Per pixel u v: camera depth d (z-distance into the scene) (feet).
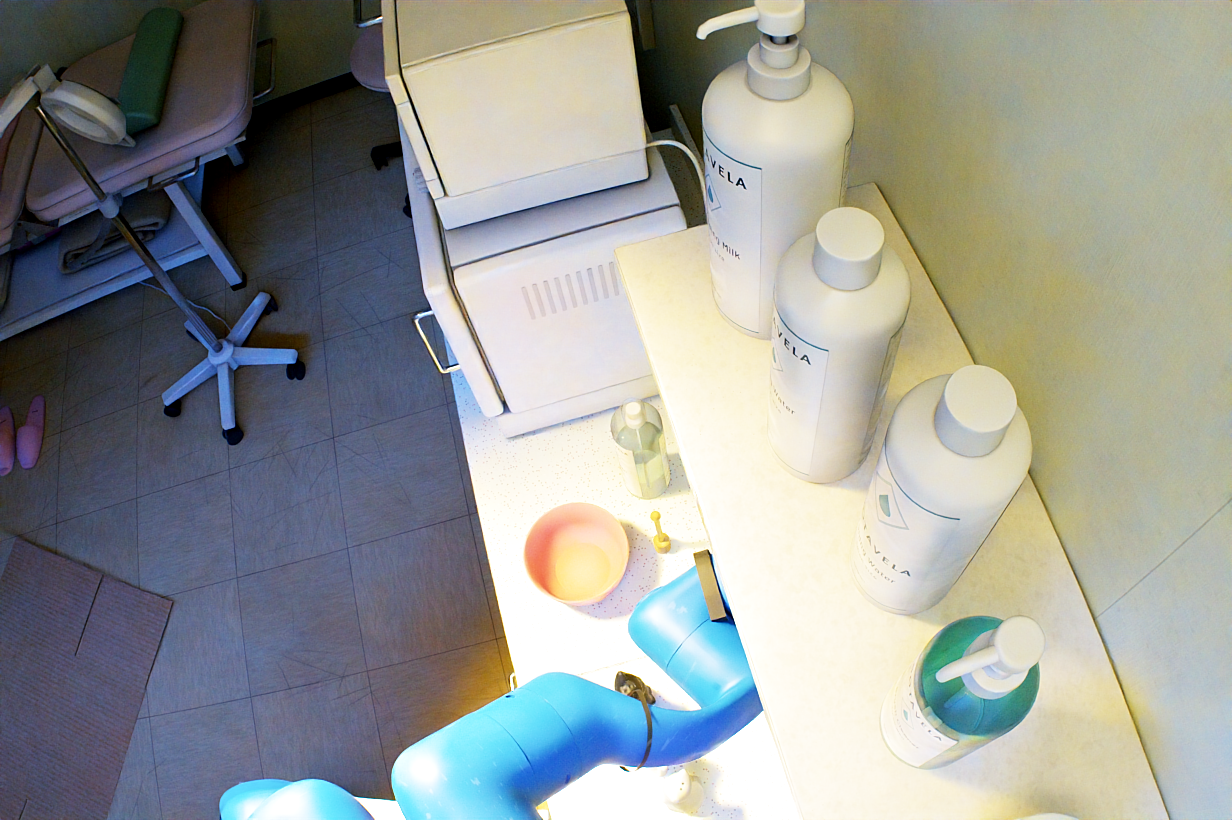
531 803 1.966
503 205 3.105
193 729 6.145
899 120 2.056
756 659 1.766
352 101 9.333
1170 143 1.100
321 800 1.945
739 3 3.022
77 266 7.156
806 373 1.567
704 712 2.210
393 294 7.923
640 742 2.167
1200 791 1.370
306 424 7.365
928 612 1.769
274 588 6.671
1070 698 1.637
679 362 2.117
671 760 2.226
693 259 2.257
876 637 1.758
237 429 7.259
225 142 6.542
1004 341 1.866
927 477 1.289
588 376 3.773
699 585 2.505
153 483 7.252
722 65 3.558
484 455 4.066
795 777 1.641
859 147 2.379
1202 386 1.189
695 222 4.583
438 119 2.698
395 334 7.706
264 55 8.718
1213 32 0.927
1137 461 1.435
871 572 1.666
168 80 6.781
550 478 3.978
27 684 6.385
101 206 5.580
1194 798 1.393
